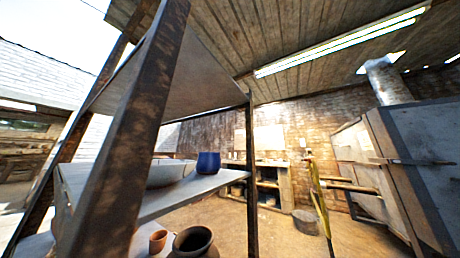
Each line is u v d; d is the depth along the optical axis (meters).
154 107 0.123
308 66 1.385
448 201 0.497
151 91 0.123
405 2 0.779
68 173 0.297
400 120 0.636
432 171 0.538
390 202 0.712
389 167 0.672
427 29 0.961
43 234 0.465
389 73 1.218
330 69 1.444
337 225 1.200
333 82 1.736
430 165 0.545
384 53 1.205
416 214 0.555
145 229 0.506
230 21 0.879
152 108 0.121
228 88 0.378
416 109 0.617
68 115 4.556
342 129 1.192
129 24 0.838
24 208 1.430
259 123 2.483
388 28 0.845
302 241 0.969
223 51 1.172
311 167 1.057
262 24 0.920
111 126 0.108
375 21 0.815
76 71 2.235
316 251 0.871
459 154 0.515
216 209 1.495
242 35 0.989
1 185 2.328
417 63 1.383
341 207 1.490
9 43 1.715
